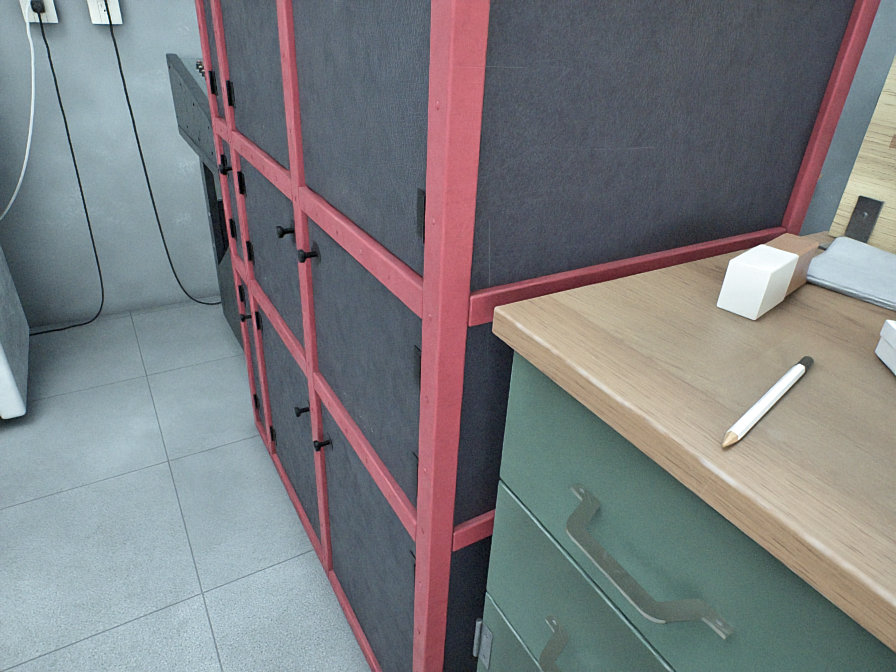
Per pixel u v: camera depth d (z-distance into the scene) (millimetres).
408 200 512
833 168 2352
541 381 450
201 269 2067
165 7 1686
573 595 475
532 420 472
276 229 830
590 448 416
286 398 1141
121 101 1733
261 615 1057
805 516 284
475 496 641
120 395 1596
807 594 293
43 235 1784
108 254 1897
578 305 472
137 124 1778
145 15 1671
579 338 425
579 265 562
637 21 470
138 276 1972
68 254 1840
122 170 1812
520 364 470
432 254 477
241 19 847
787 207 696
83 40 1627
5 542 1166
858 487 304
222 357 1783
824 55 607
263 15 754
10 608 1045
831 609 283
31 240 1774
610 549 421
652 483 370
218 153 1166
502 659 616
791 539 280
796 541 278
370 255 592
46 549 1157
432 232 469
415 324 554
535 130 468
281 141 804
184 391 1625
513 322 445
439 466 576
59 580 1099
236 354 1801
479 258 497
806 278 523
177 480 1334
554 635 491
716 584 342
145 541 1184
